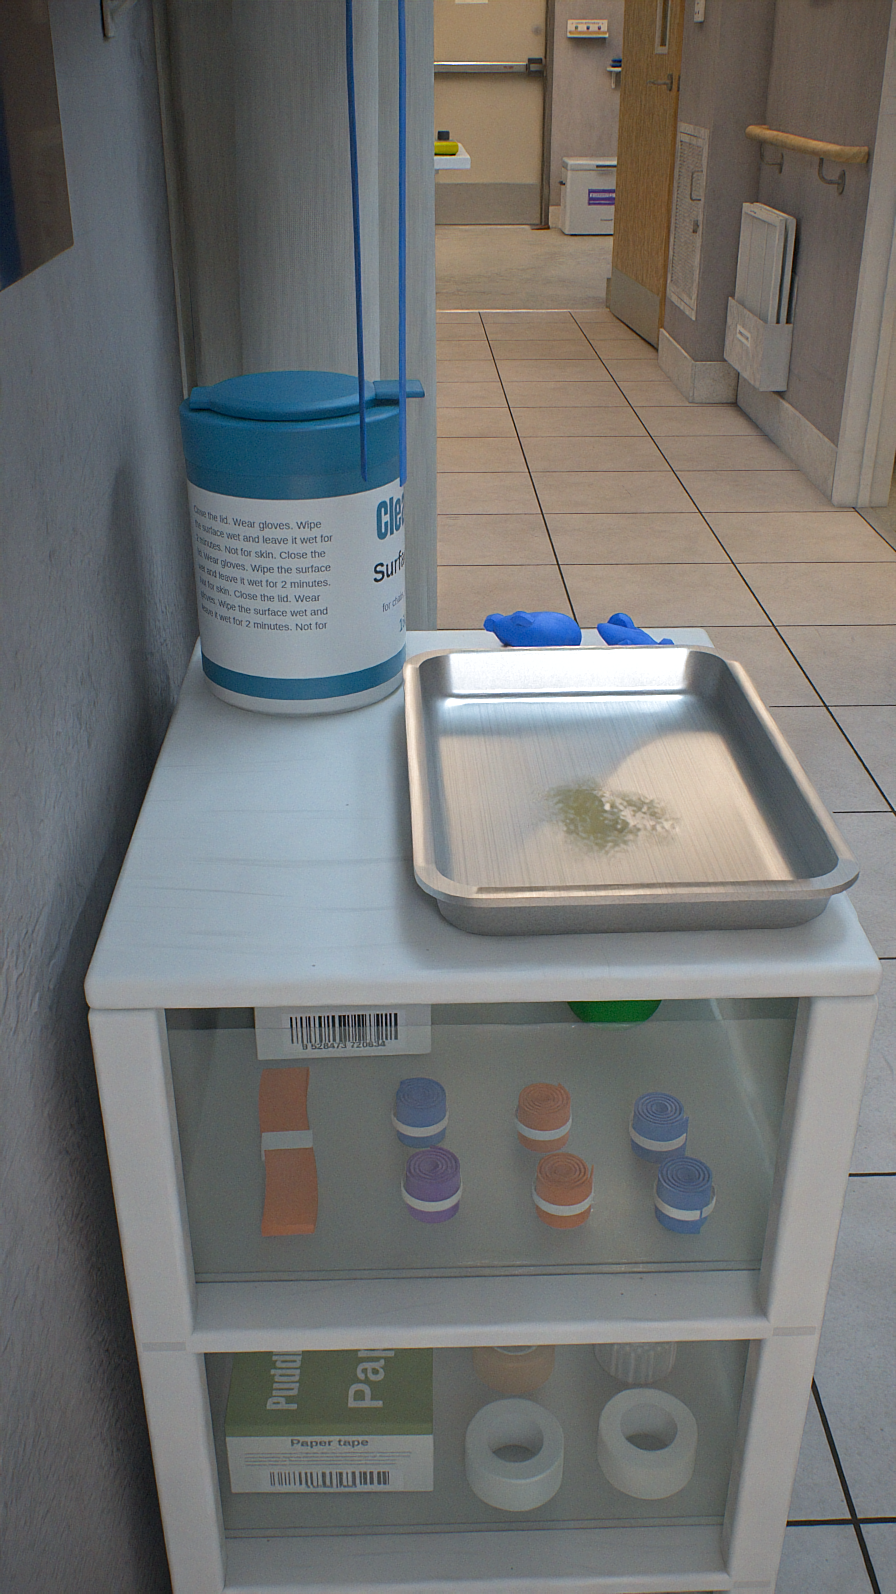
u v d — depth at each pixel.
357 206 0.532
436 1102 0.755
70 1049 0.623
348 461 0.724
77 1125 0.634
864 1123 1.695
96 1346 0.664
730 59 4.587
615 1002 0.816
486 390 5.268
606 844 0.657
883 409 3.825
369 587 0.763
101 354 0.708
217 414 0.733
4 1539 0.509
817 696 2.802
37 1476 0.555
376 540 0.756
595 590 3.343
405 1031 0.823
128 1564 0.727
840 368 3.921
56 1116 0.596
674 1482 0.785
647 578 3.418
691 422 4.826
